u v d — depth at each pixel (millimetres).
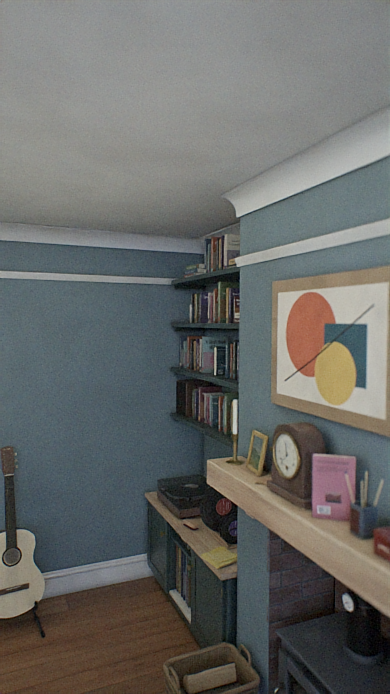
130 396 3594
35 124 1578
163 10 1000
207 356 3310
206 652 2432
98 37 1096
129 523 3630
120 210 2775
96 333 3478
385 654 1934
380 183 1586
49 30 1072
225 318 3050
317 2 973
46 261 3328
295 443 1780
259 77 1266
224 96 1372
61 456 3419
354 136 1607
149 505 3616
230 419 2991
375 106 1432
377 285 1567
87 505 3503
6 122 1566
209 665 2439
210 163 1945
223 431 3092
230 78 1271
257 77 1266
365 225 1621
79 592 3473
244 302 2415
